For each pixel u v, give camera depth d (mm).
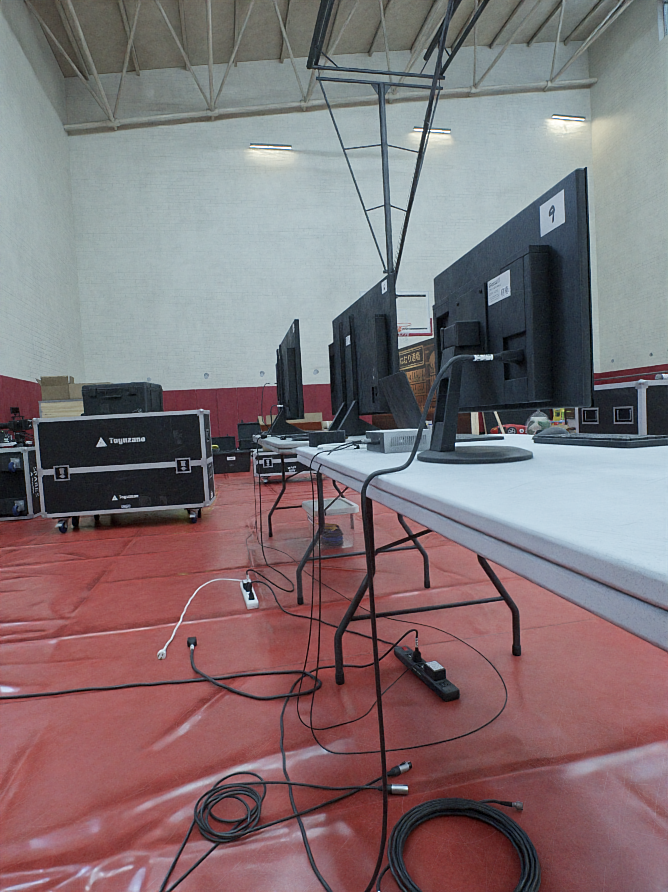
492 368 881
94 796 1143
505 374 843
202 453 4292
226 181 15194
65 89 14198
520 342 801
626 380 16737
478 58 16541
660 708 1354
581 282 686
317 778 1170
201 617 2210
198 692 1583
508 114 16842
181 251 15048
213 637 1994
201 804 1105
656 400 3006
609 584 301
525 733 1290
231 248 15324
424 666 1565
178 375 15213
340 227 15935
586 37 17108
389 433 1198
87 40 13032
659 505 428
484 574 2581
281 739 1314
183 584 2689
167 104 14754
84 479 4199
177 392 15174
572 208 691
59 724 1439
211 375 15400
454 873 901
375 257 16202
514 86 16404
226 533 3899
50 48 12989
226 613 2242
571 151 17362
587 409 3449
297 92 15464
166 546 3574
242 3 12905
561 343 736
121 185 14627
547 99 17093
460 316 985
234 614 2226
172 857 967
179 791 1149
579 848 934
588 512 417
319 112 15625
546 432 1383
